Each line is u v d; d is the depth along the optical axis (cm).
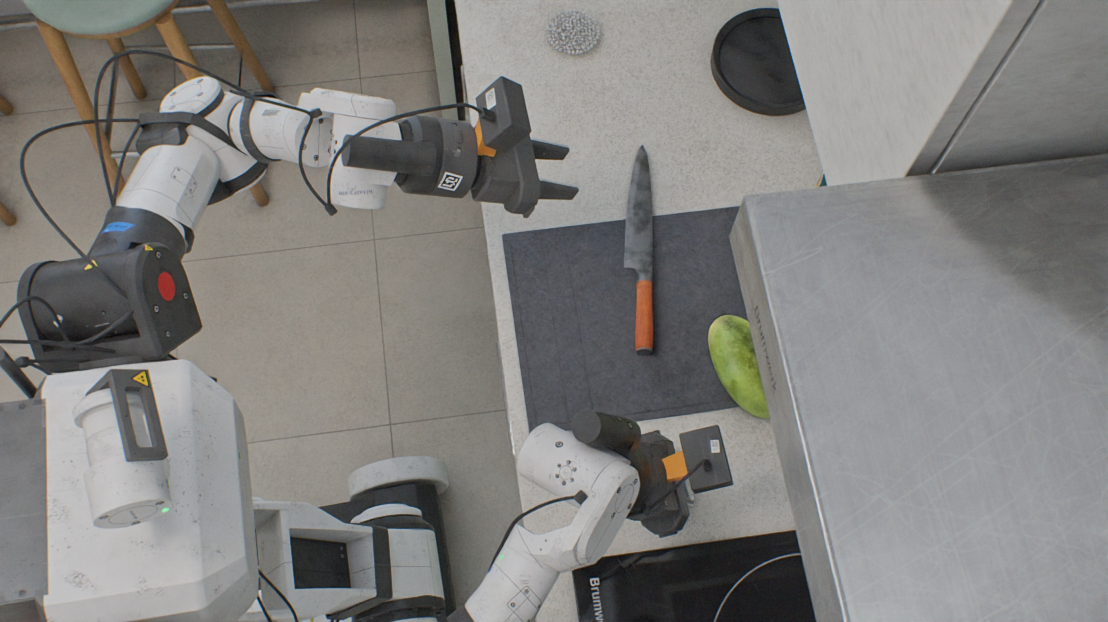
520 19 166.4
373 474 210.6
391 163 114.8
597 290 148.7
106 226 118.2
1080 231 67.5
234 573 105.8
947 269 65.0
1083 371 58.6
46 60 269.0
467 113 182.5
